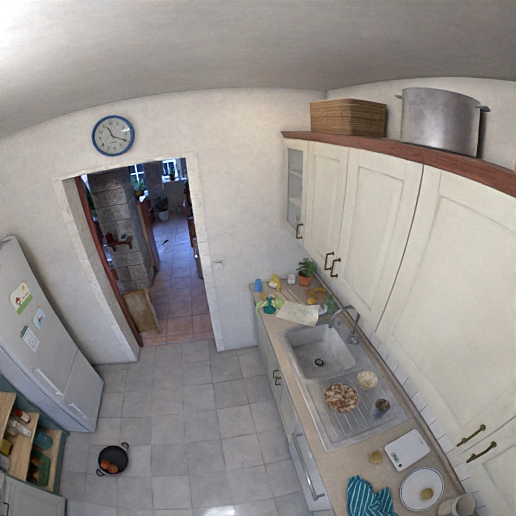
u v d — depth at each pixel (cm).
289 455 157.9
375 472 78.0
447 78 56.9
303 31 45.3
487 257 40.9
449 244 52.5
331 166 106.8
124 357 242.7
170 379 229.2
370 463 82.8
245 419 190.0
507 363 33.6
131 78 80.2
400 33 34.8
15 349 110.0
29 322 130.6
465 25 19.1
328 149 105.4
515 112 36.3
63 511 88.8
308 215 142.9
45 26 21.6
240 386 220.7
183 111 137.7
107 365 242.1
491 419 34.0
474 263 45.0
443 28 24.4
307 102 146.0
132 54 53.0
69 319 204.4
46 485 104.1
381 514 54.1
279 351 151.8
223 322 237.6
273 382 192.1
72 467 135.6
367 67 72.5
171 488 134.3
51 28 23.3
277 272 217.0
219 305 225.2
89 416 169.7
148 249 386.6
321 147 111.3
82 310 201.8
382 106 90.7
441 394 55.2
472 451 36.3
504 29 13.3
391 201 73.1
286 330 166.9
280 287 211.1
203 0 28.7
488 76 38.1
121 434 173.3
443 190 51.2
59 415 147.8
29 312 132.8
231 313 233.1
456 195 47.3
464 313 48.8
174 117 138.7
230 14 36.0
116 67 61.5
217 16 36.6
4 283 112.2
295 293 202.6
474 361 44.2
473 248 44.9
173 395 212.8
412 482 66.9
